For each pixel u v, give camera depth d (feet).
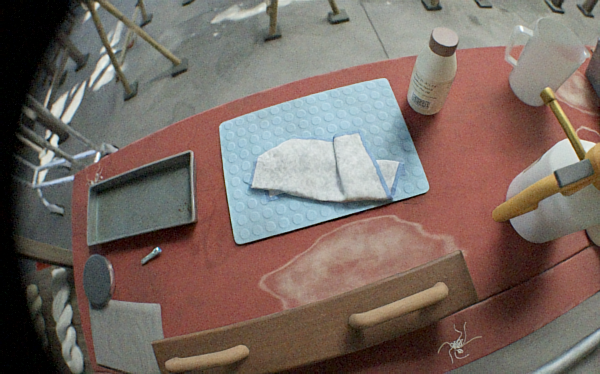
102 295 1.369
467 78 1.794
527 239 1.467
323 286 1.475
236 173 1.615
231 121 1.703
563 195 1.026
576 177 0.718
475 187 1.601
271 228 1.534
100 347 1.323
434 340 1.395
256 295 1.461
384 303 1.189
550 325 1.350
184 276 1.481
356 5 5.168
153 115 4.590
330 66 4.736
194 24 5.201
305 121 1.692
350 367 1.365
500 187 1.600
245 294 1.462
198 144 1.687
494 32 5.022
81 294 1.422
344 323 1.169
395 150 1.640
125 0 5.894
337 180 1.575
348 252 1.518
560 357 0.746
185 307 1.435
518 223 1.435
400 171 1.570
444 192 1.595
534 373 0.739
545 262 1.483
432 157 1.647
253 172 1.580
